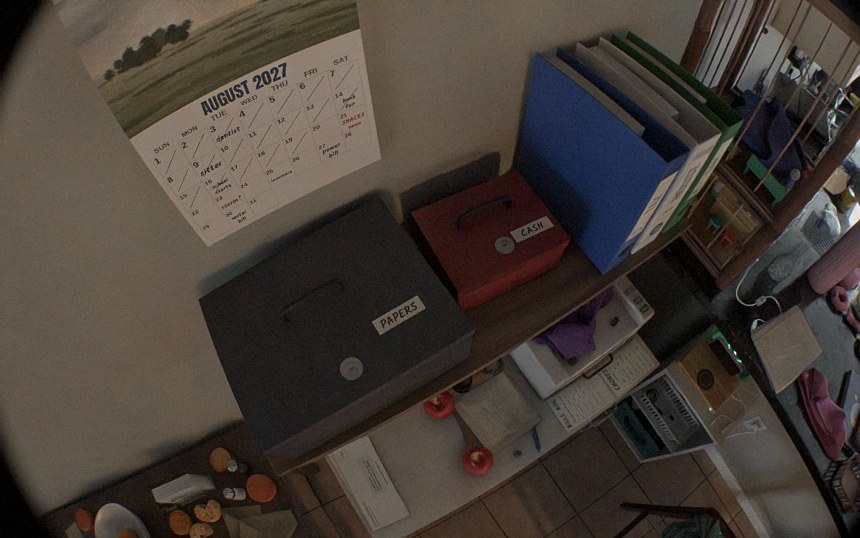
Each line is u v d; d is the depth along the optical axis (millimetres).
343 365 533
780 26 914
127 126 337
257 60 381
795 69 1460
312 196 610
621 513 1565
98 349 548
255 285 590
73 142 309
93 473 834
